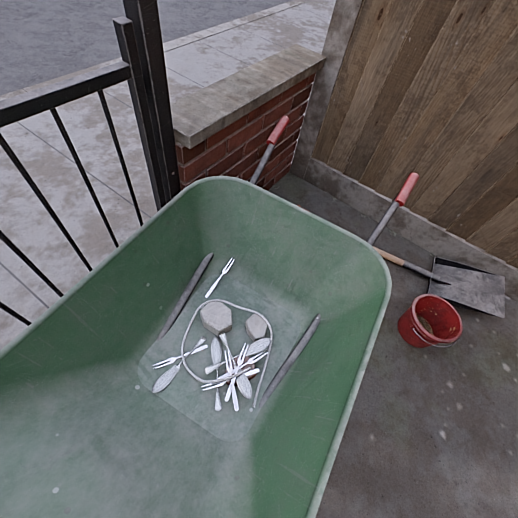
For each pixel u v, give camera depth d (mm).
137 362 751
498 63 957
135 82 650
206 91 945
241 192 842
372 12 1063
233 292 903
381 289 703
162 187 934
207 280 914
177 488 557
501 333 1329
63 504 464
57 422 563
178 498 542
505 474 1014
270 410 712
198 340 803
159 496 531
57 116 565
